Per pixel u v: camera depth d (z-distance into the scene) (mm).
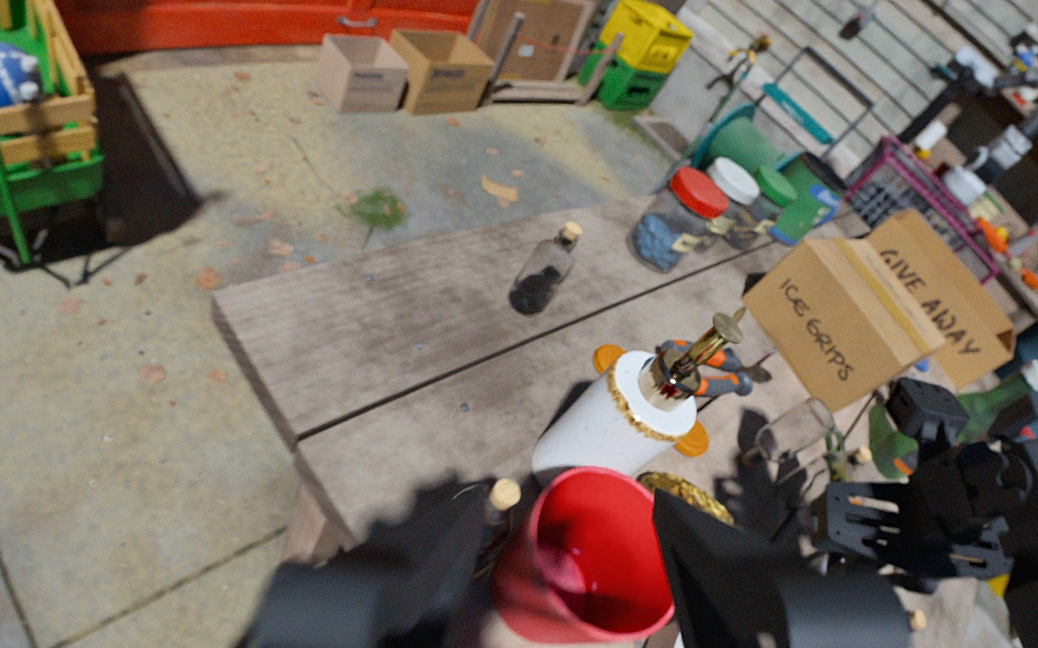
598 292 604
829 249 666
